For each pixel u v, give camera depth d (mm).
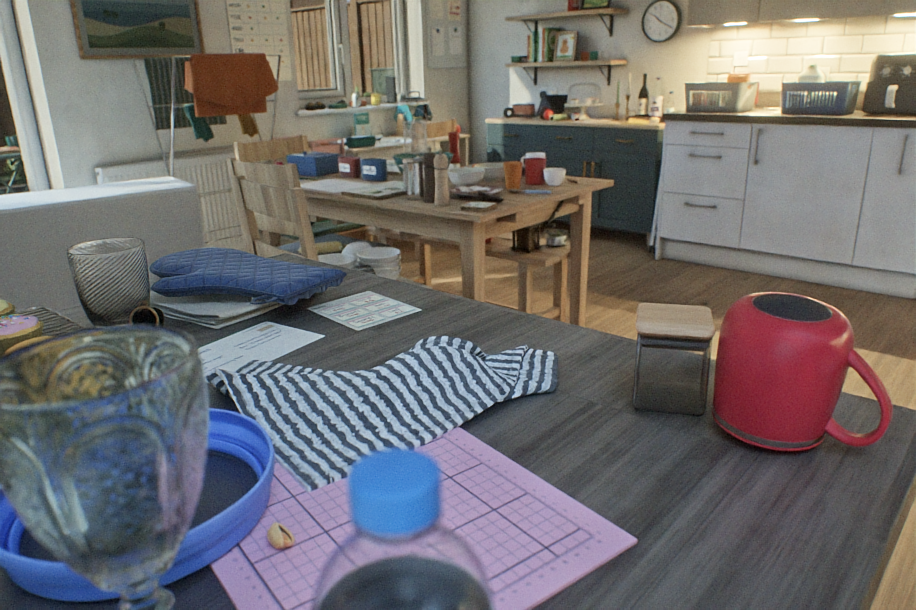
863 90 3908
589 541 428
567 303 3643
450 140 3148
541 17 4911
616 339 748
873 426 556
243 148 3417
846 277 3741
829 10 3588
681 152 4105
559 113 5087
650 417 581
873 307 3455
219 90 3418
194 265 923
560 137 4788
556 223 5491
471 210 2241
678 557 416
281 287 819
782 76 4170
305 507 470
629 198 4619
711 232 4112
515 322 807
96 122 3639
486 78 5637
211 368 702
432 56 5381
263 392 603
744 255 4082
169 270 924
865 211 3539
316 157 3063
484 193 2343
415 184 2445
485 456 526
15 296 2844
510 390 617
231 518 415
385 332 787
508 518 453
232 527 418
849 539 426
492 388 601
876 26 3782
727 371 523
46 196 3014
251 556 423
